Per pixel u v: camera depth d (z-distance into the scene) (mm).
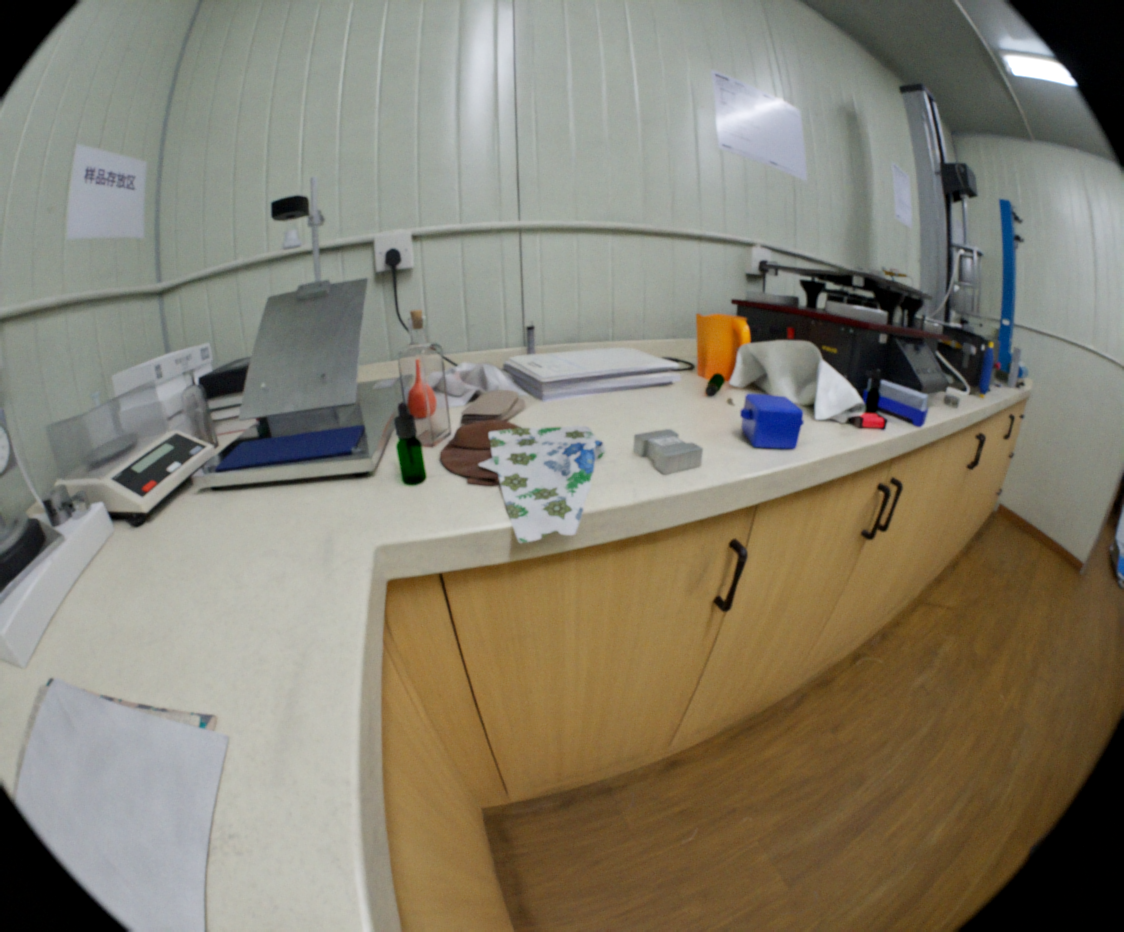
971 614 902
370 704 203
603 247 944
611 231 933
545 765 647
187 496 403
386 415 583
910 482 657
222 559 295
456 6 575
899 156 1035
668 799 694
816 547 591
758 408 476
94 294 392
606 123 812
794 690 920
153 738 109
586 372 721
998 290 1230
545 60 704
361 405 642
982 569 1092
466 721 516
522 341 986
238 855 72
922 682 757
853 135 955
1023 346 1127
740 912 336
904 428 547
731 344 793
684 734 767
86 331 396
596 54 718
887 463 582
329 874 83
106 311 454
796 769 678
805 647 777
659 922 367
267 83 536
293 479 454
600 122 808
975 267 713
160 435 445
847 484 552
